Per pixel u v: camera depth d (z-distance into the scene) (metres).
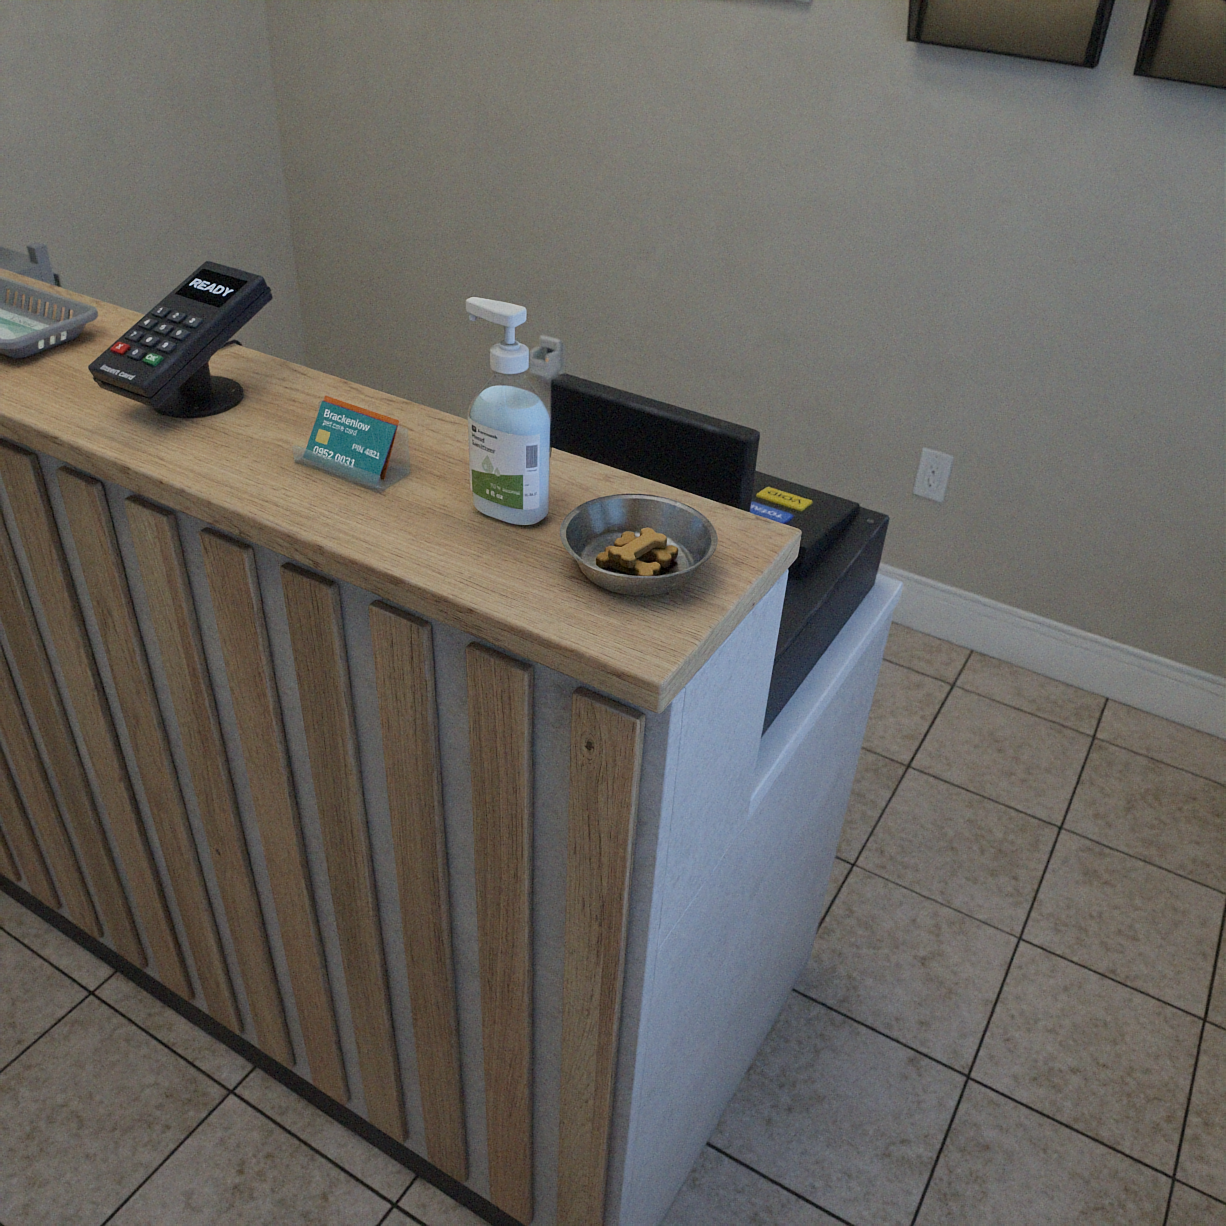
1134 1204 1.558
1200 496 2.174
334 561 0.902
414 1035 1.279
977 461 2.382
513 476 0.903
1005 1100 1.683
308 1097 1.622
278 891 1.277
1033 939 1.933
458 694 0.936
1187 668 2.356
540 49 2.435
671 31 2.266
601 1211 1.261
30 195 2.402
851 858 2.068
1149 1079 1.720
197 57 2.645
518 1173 1.319
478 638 0.887
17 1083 1.630
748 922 1.321
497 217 2.714
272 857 1.242
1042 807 2.196
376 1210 1.510
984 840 2.118
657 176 2.442
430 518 0.940
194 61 2.641
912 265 2.248
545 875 1.001
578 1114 1.167
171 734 1.250
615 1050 1.073
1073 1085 1.708
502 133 2.590
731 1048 1.517
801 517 1.307
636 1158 1.230
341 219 2.976
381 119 2.748
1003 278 2.168
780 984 1.700
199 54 2.646
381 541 0.908
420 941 1.159
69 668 1.278
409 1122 1.445
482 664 0.881
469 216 2.755
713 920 1.157
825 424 2.529
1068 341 2.162
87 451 1.015
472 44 2.515
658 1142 1.305
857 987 1.839
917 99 2.087
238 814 1.254
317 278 3.129
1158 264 2.012
